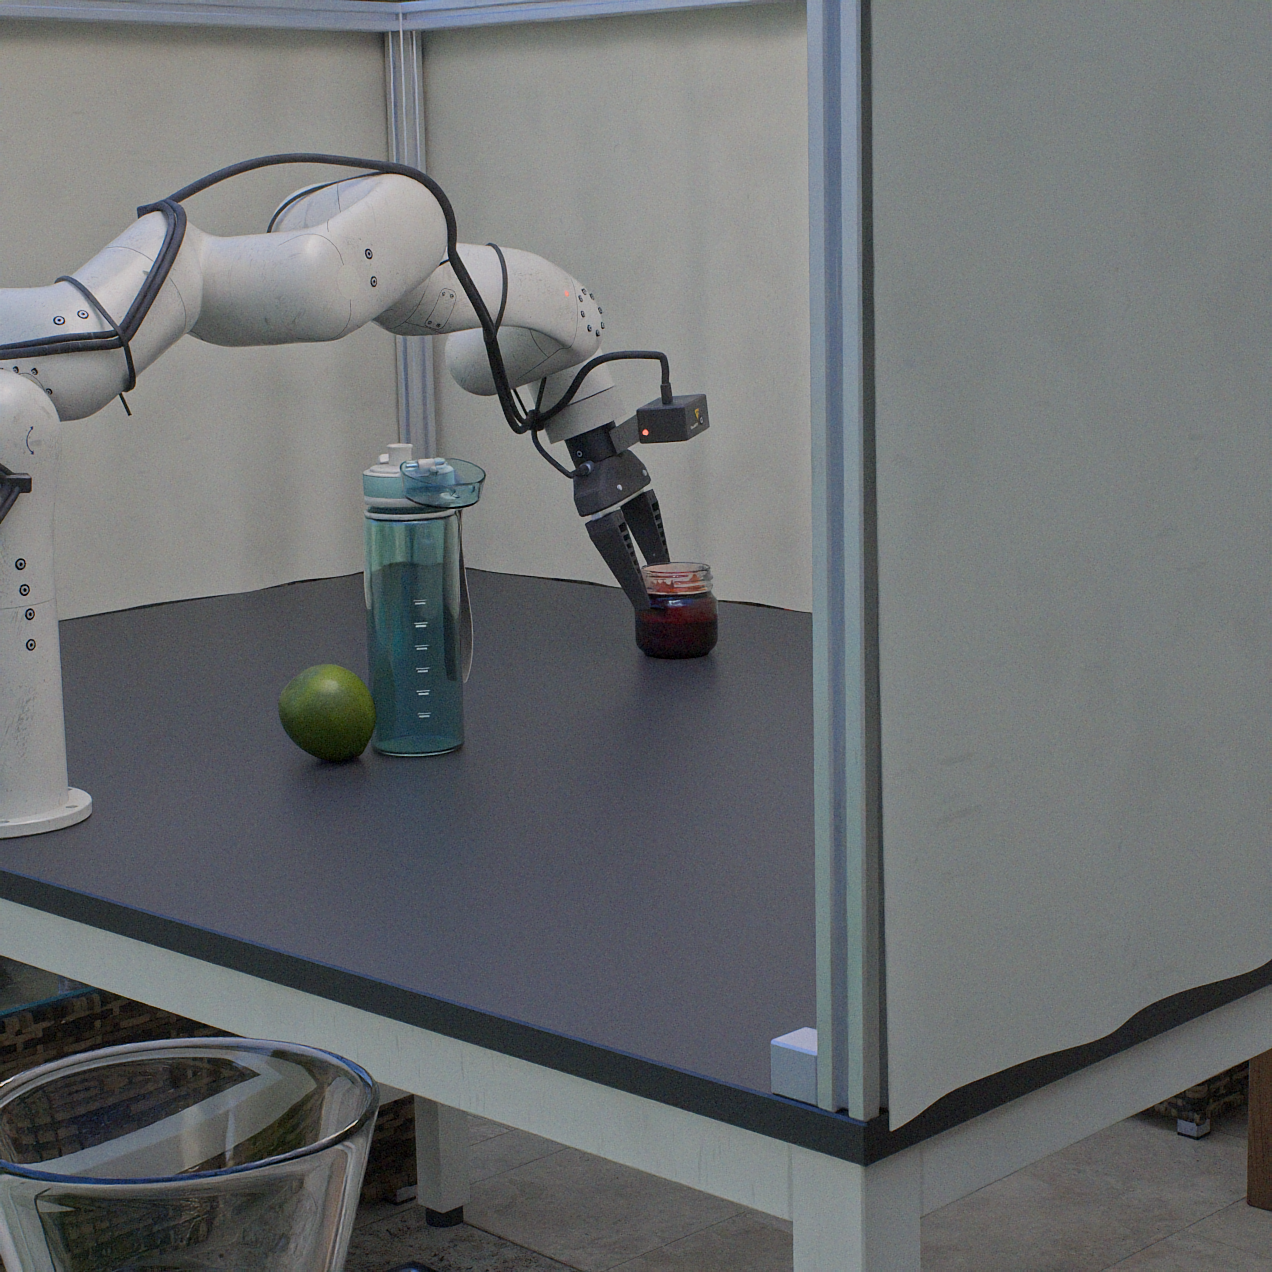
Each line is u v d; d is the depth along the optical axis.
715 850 1.695
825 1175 1.237
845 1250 1.235
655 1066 1.293
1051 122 1.205
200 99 2.721
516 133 2.807
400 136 2.882
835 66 1.135
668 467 2.734
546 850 1.704
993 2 1.168
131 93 2.662
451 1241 3.033
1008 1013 1.268
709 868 1.651
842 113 1.128
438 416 2.971
